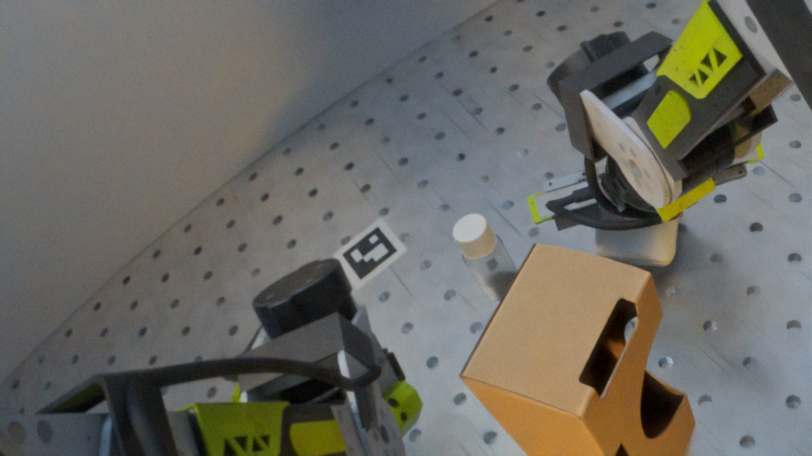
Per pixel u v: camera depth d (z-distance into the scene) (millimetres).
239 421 245
